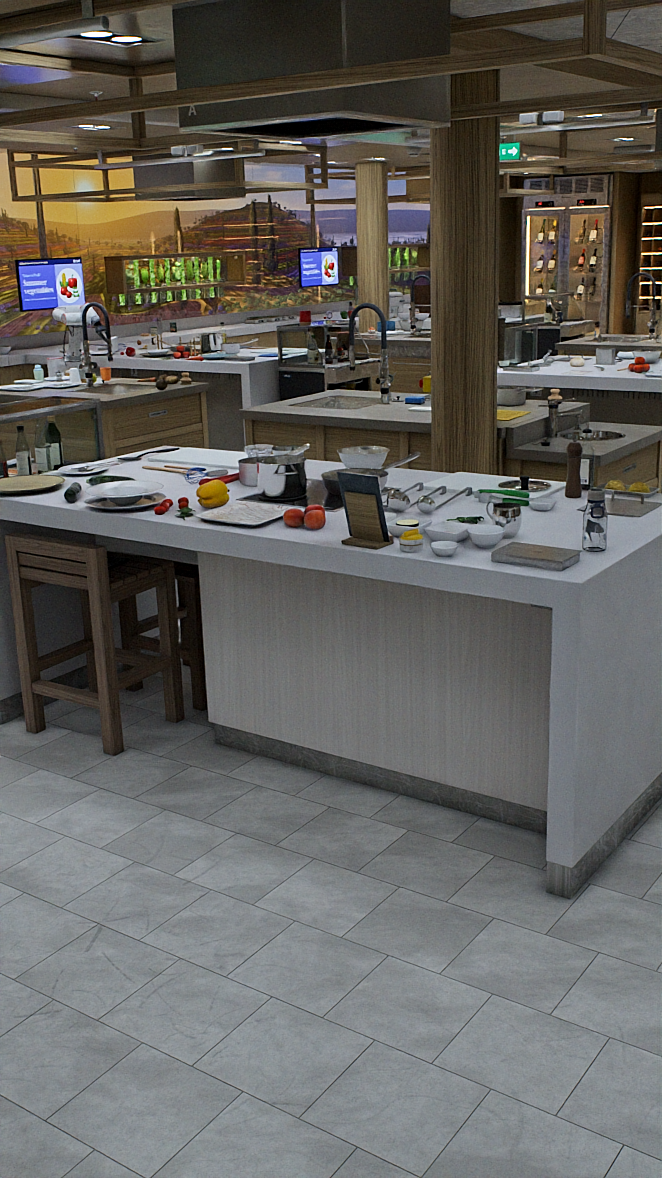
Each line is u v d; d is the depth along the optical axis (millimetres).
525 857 3478
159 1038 2737
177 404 7522
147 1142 2421
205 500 3940
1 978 2982
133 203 11381
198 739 4381
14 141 4290
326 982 2924
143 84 5234
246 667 4122
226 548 3656
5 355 9950
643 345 9230
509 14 3790
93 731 4485
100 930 3178
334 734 3965
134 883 3406
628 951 3009
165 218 11767
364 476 3325
